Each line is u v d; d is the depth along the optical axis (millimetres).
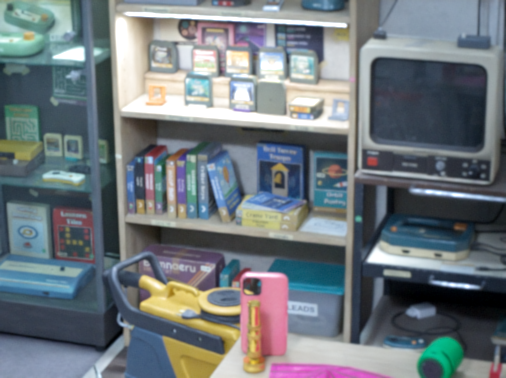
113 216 4299
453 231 3578
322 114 3711
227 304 3440
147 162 3897
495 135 3278
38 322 4115
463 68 3261
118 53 3770
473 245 3630
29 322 4128
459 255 3522
